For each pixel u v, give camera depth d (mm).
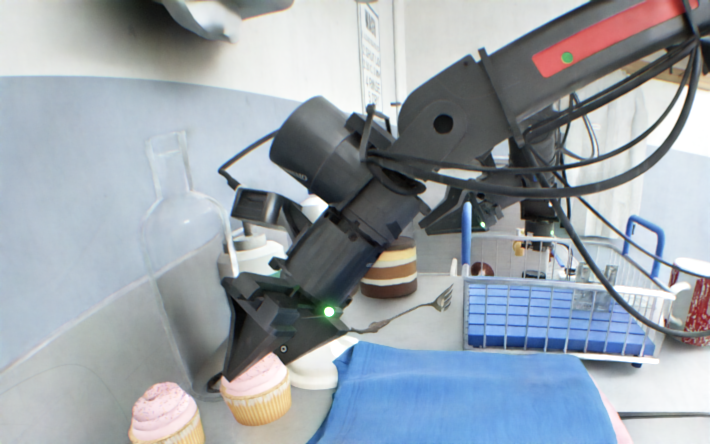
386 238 282
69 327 242
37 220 206
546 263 1016
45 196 207
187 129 351
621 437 281
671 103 162
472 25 1373
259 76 461
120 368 304
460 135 220
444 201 556
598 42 180
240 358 299
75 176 229
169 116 317
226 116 414
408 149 227
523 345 396
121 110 253
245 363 292
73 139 215
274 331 256
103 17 190
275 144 232
